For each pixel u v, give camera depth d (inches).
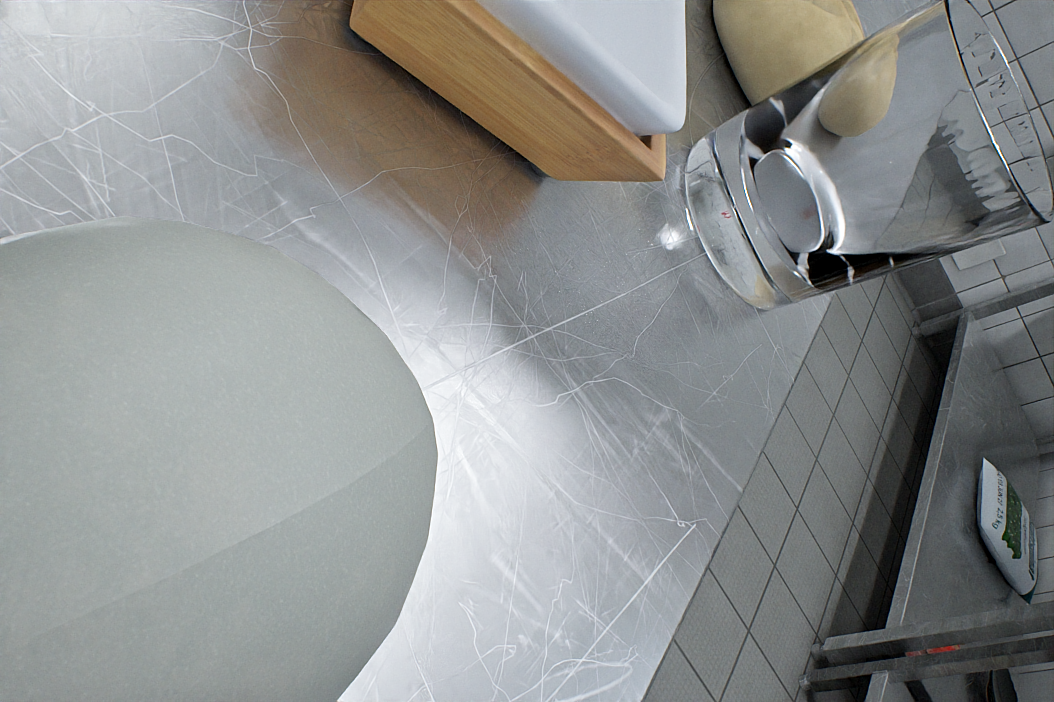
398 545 4.94
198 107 8.23
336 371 4.71
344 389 4.68
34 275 4.16
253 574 4.10
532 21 9.21
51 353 3.86
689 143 14.76
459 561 8.88
